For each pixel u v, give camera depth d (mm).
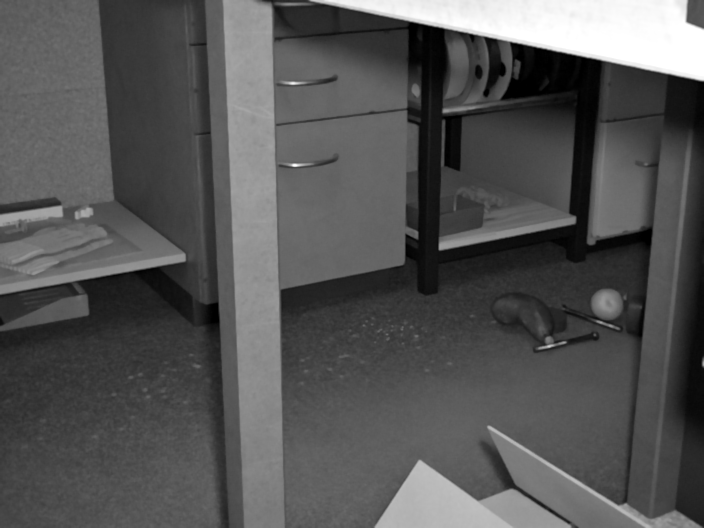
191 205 2147
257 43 808
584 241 2615
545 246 2743
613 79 2486
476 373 2047
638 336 2209
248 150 830
